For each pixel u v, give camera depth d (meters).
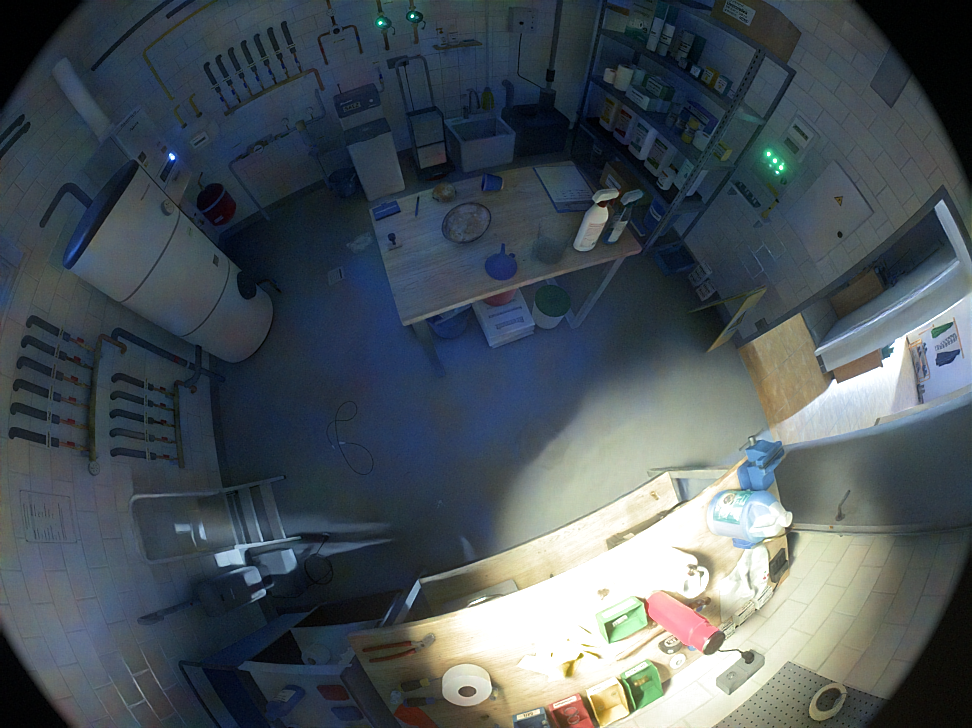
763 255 1.301
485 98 1.985
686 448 1.633
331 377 1.849
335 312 1.985
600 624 0.625
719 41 0.651
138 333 1.122
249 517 1.295
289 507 1.611
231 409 1.805
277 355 1.910
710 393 1.726
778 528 0.449
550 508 1.585
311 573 1.486
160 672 0.379
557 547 1.303
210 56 0.773
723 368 1.773
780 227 1.081
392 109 1.920
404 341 1.900
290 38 0.963
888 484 0.333
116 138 0.538
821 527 0.571
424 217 1.133
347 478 1.665
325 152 2.060
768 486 0.664
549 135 2.189
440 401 1.783
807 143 0.585
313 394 1.820
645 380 1.774
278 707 0.444
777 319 1.346
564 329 1.889
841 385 1.644
